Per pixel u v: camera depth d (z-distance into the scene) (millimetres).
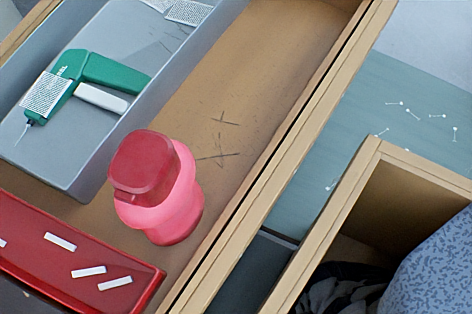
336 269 1046
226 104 644
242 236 540
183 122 636
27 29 627
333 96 594
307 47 672
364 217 895
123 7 690
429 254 619
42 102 612
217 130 633
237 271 1099
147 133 388
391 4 640
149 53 665
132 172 378
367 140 624
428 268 615
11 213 593
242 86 652
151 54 664
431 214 718
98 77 627
